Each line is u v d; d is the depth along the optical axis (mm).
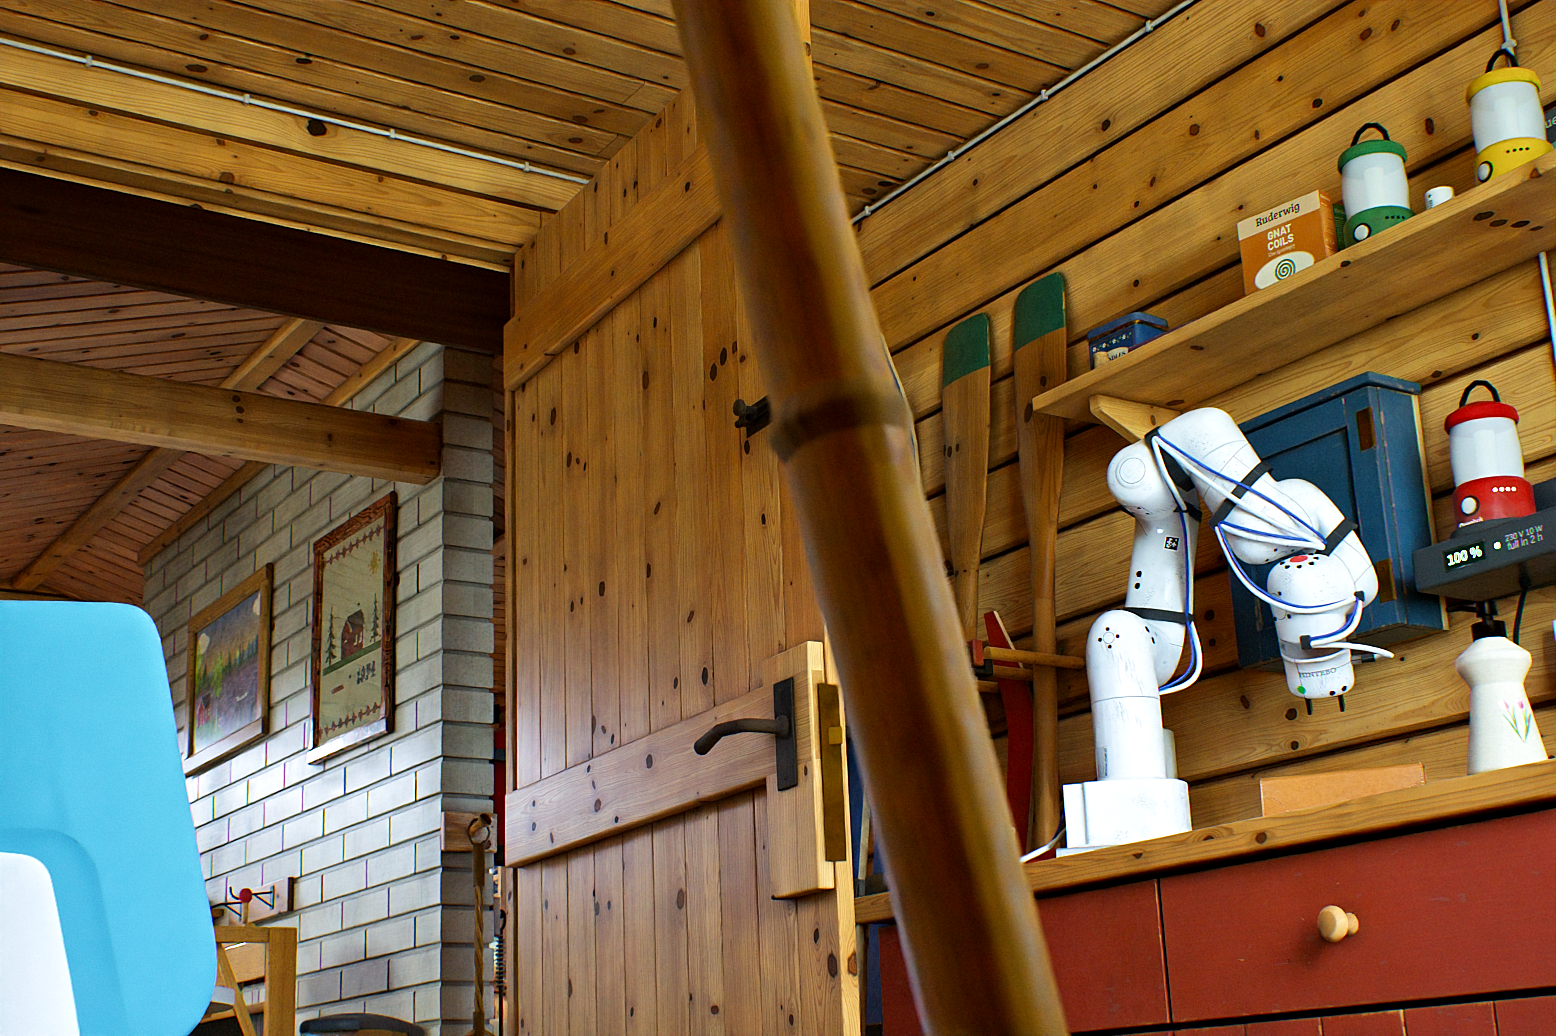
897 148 3448
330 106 3233
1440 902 1848
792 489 259
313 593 4909
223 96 3156
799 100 272
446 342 3331
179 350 4653
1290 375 2755
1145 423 2875
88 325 4284
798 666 2367
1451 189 2435
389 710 4454
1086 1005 2217
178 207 3127
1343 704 2365
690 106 2835
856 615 248
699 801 2553
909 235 3539
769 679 2424
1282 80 2835
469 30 3030
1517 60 2504
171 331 4488
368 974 4404
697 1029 2536
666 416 2798
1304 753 2660
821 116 277
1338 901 1946
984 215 3374
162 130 3077
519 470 3252
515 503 3316
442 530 4364
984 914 234
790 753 2354
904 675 244
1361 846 1931
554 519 3106
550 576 3096
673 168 2862
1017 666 3080
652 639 2764
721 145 272
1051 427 3107
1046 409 2894
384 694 4466
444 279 3353
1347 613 2332
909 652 245
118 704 1816
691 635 2663
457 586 4349
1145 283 3019
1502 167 2321
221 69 3110
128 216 3079
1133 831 2303
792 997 2344
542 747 3054
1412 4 2656
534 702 3099
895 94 3268
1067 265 3174
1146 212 3049
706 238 2747
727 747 2498
